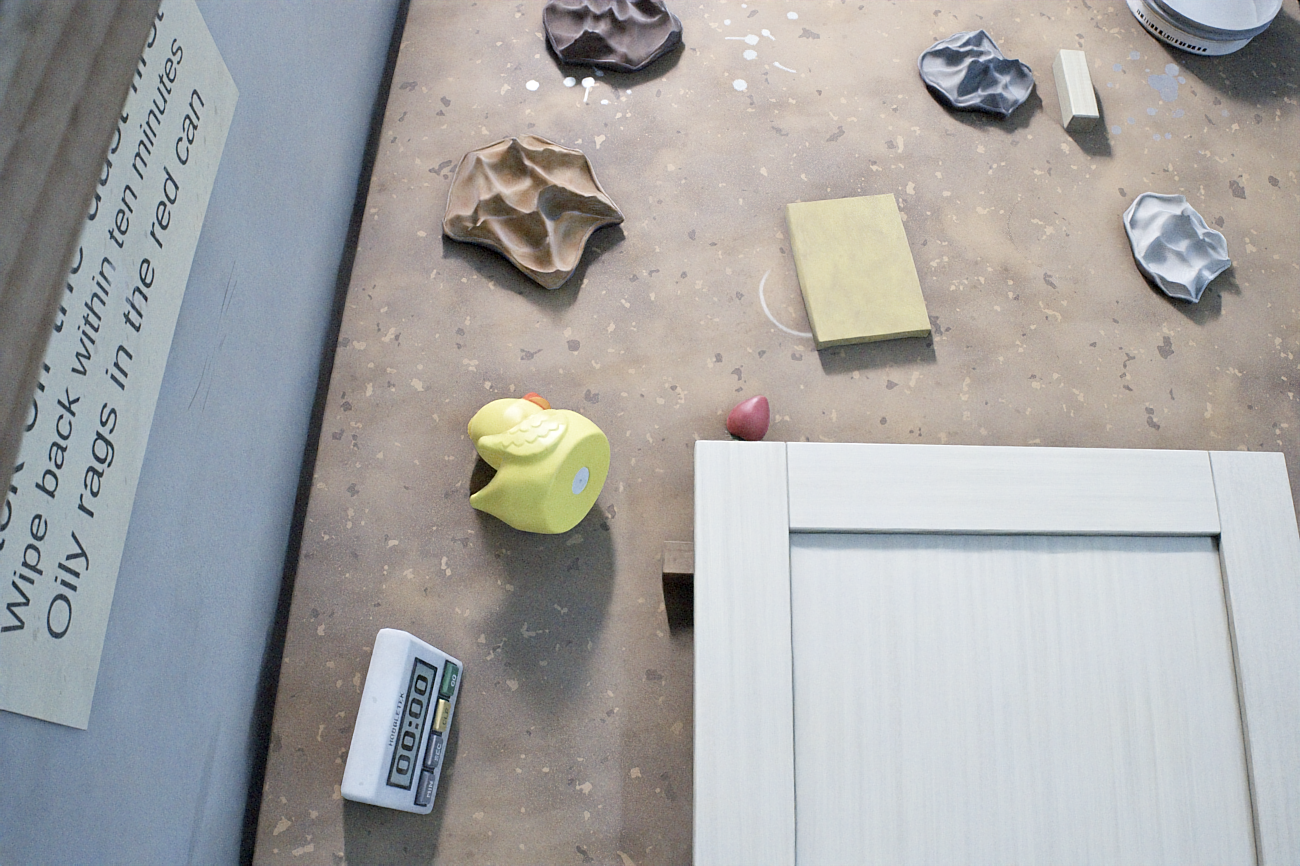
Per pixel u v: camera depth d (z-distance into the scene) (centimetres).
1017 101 70.9
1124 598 56.8
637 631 59.5
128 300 40.5
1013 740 54.2
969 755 53.9
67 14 8.6
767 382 64.7
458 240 67.9
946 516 57.8
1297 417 64.0
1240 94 72.9
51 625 36.2
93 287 37.7
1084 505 58.0
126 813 42.9
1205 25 70.6
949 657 55.7
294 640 59.3
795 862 52.2
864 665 55.6
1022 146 70.9
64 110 8.8
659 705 58.1
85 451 38.0
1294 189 70.0
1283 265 67.8
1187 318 66.4
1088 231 68.6
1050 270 67.5
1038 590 57.0
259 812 56.1
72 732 38.4
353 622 59.7
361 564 60.8
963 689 55.1
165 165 42.5
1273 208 69.4
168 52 41.6
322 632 59.5
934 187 69.7
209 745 51.8
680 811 56.1
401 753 52.0
